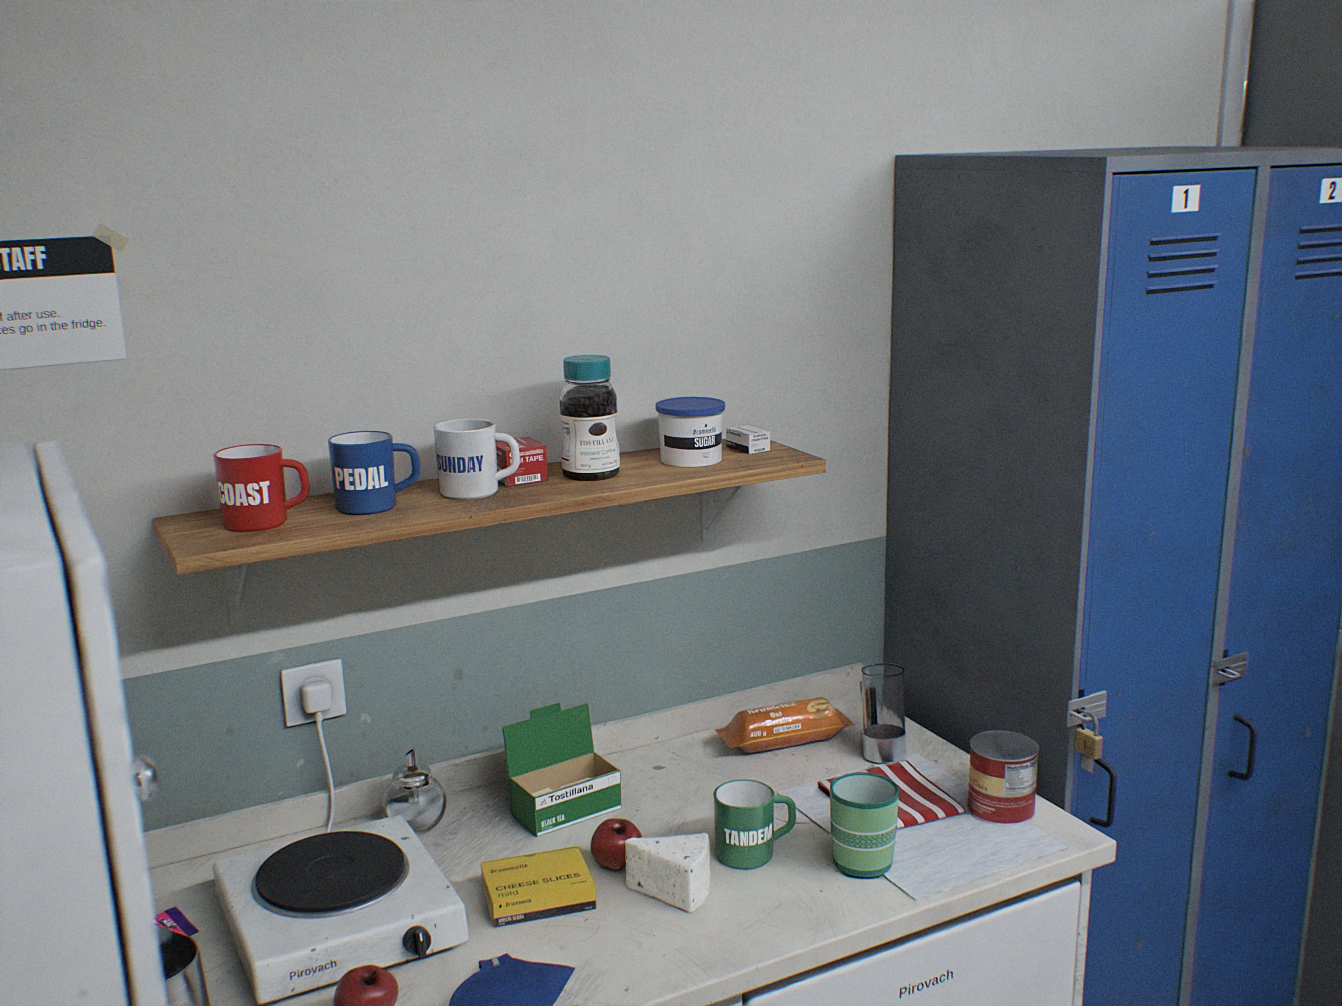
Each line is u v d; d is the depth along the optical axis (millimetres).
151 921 735
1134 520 1911
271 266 1708
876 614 2315
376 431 1742
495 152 1811
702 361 2037
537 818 1853
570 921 1659
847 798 1784
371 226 1756
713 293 2019
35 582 666
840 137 2062
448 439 1738
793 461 1930
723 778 2017
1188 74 2370
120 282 1629
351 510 1695
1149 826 2085
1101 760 1978
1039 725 2003
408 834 1758
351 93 1705
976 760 1862
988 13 2138
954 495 2103
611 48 1855
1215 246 1861
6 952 701
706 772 2037
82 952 720
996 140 2204
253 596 1794
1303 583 2127
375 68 1712
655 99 1903
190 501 1727
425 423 1852
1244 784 2175
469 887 1738
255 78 1648
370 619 1880
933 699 2229
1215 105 2417
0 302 1571
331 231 1733
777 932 1628
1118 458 1867
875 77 2067
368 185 1742
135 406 1669
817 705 2112
